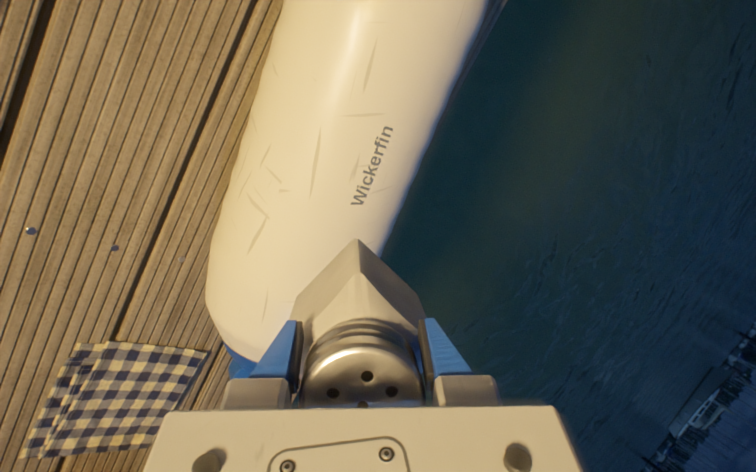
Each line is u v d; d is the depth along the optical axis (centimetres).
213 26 36.1
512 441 10.8
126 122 35.4
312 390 14.0
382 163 34.3
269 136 34.1
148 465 10.3
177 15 34.1
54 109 32.0
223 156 42.1
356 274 17.2
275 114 33.7
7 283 35.4
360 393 14.1
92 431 47.0
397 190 36.9
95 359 43.3
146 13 32.7
